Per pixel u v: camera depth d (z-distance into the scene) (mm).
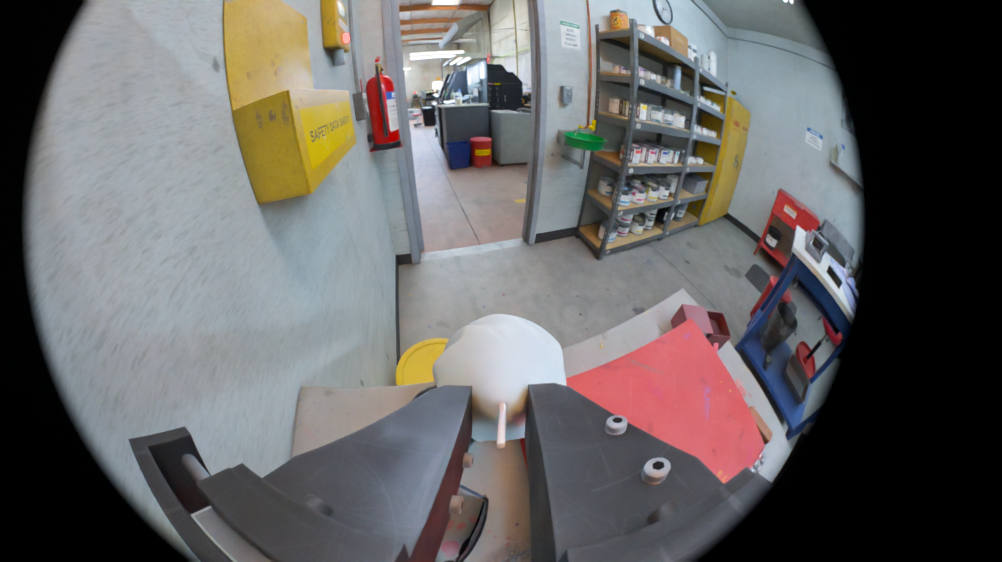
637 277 1463
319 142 302
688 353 168
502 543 81
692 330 191
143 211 84
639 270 1521
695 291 1174
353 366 504
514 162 3792
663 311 296
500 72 4479
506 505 123
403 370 781
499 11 7819
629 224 1699
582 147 1257
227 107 189
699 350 163
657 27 922
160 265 98
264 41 234
